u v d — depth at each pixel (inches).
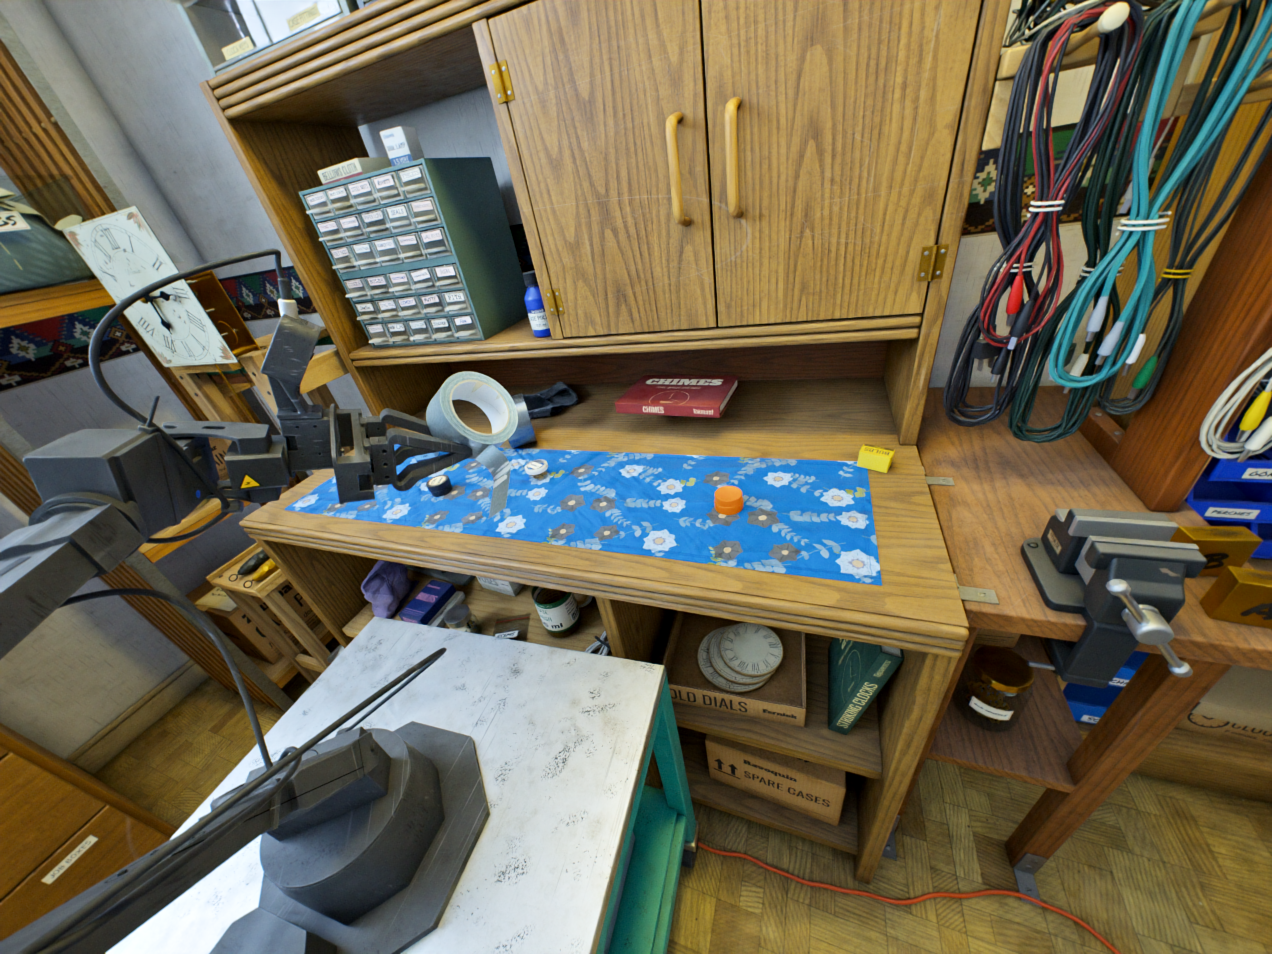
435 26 21.86
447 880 15.55
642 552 21.74
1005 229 17.99
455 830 16.79
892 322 22.42
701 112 20.31
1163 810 31.03
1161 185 15.95
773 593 18.43
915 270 20.95
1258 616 14.80
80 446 10.14
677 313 25.81
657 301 25.80
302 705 22.97
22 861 26.76
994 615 17.04
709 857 32.91
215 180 45.65
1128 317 17.24
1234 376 16.34
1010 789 33.37
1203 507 22.20
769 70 18.78
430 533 26.10
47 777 27.46
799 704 27.12
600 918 14.42
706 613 19.64
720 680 28.99
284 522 29.99
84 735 46.21
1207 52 20.84
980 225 28.05
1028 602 17.09
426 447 15.80
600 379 41.99
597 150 22.54
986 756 25.50
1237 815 30.22
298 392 14.36
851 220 20.70
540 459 29.36
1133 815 31.06
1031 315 18.21
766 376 36.56
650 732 19.40
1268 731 28.34
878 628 16.93
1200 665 17.47
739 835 33.71
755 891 30.97
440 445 16.24
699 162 21.40
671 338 26.73
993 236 28.14
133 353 47.80
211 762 45.79
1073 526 16.01
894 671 21.30
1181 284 17.50
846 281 22.12
